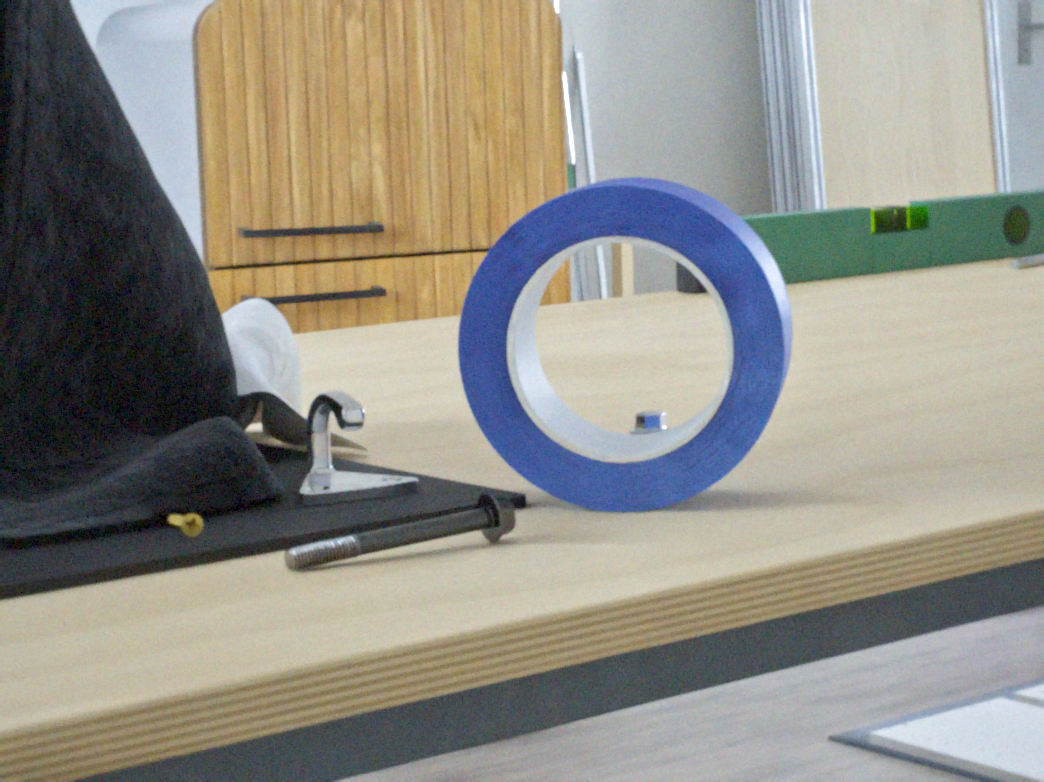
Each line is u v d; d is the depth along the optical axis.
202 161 3.428
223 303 3.416
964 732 3.571
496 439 0.894
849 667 4.046
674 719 3.769
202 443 0.899
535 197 3.595
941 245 1.804
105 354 0.945
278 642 0.710
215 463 0.893
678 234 0.873
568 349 1.381
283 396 1.088
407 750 0.751
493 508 0.838
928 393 1.163
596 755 3.591
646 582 0.773
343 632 0.719
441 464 1.008
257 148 3.412
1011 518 0.862
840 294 1.630
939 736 3.555
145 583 0.797
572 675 0.790
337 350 1.414
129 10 3.785
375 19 3.463
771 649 0.844
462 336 0.891
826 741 3.623
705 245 0.872
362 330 1.513
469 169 3.550
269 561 0.825
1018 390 1.163
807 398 1.160
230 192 3.405
